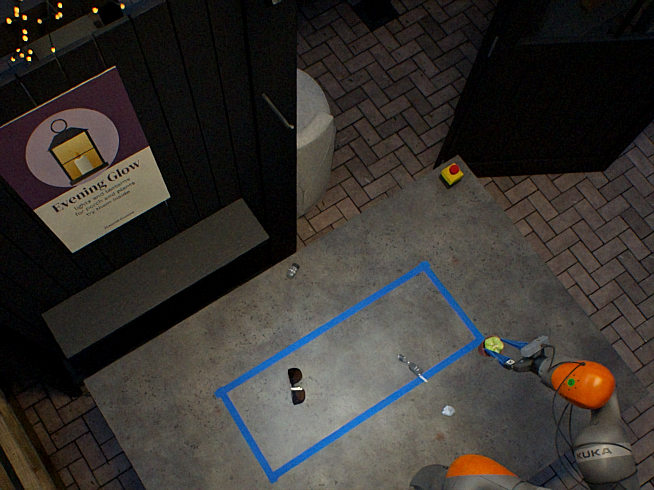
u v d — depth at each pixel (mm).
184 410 2029
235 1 1384
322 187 3033
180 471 1981
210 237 2164
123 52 1324
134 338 2777
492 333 2100
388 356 2078
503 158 3077
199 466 1985
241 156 1967
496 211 2212
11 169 1423
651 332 3056
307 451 1999
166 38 1360
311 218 3200
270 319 2108
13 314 1990
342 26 3487
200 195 2029
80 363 2648
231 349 2081
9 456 2602
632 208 3220
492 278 2149
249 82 1665
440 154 3110
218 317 2108
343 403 2038
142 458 1990
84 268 2001
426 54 3450
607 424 1365
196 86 1554
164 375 2058
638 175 3269
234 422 2021
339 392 2047
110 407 2030
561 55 2343
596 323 3065
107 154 1574
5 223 1582
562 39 2280
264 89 1707
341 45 3457
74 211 1700
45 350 2797
